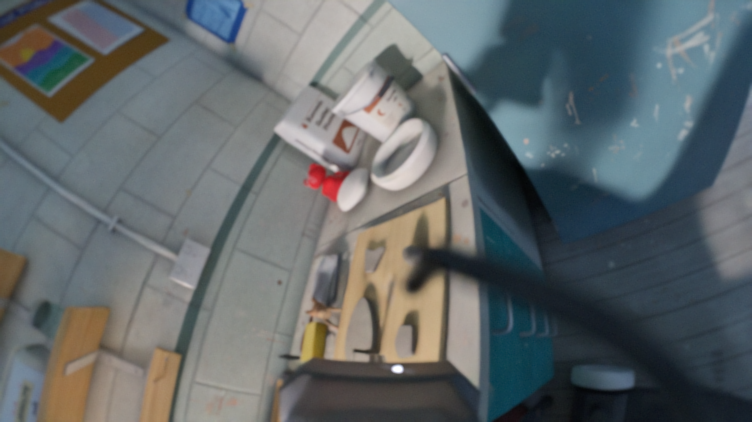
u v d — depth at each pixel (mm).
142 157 430
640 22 143
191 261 452
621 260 563
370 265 438
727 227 260
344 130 834
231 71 727
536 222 917
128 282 332
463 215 345
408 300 332
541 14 195
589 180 421
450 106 523
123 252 342
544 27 208
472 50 262
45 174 188
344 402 77
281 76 809
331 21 620
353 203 621
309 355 429
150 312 350
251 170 693
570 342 586
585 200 481
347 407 74
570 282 690
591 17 172
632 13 140
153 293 372
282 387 96
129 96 409
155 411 246
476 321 247
